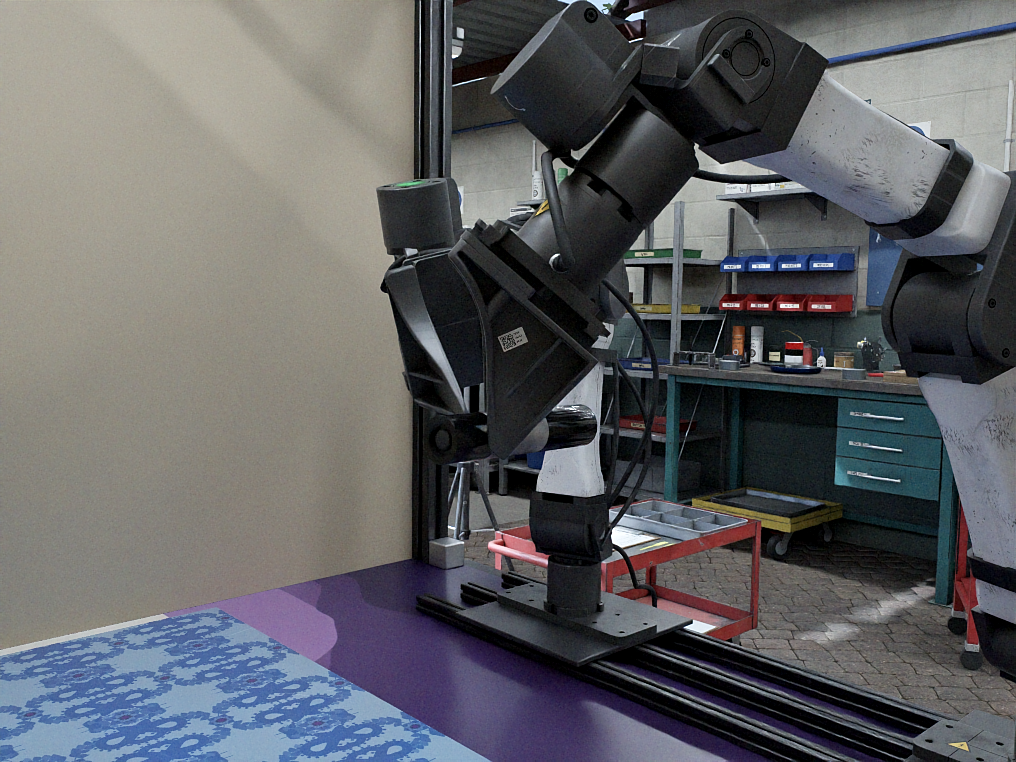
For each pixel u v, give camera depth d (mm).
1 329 1006
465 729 853
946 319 618
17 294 1014
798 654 3268
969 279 614
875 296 4599
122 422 1101
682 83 524
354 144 1287
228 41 1154
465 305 679
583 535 1016
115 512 1103
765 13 4997
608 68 520
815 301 4732
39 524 1047
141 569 1129
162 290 1121
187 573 1169
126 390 1101
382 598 1221
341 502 1317
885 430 3950
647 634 1020
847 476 4085
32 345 1028
